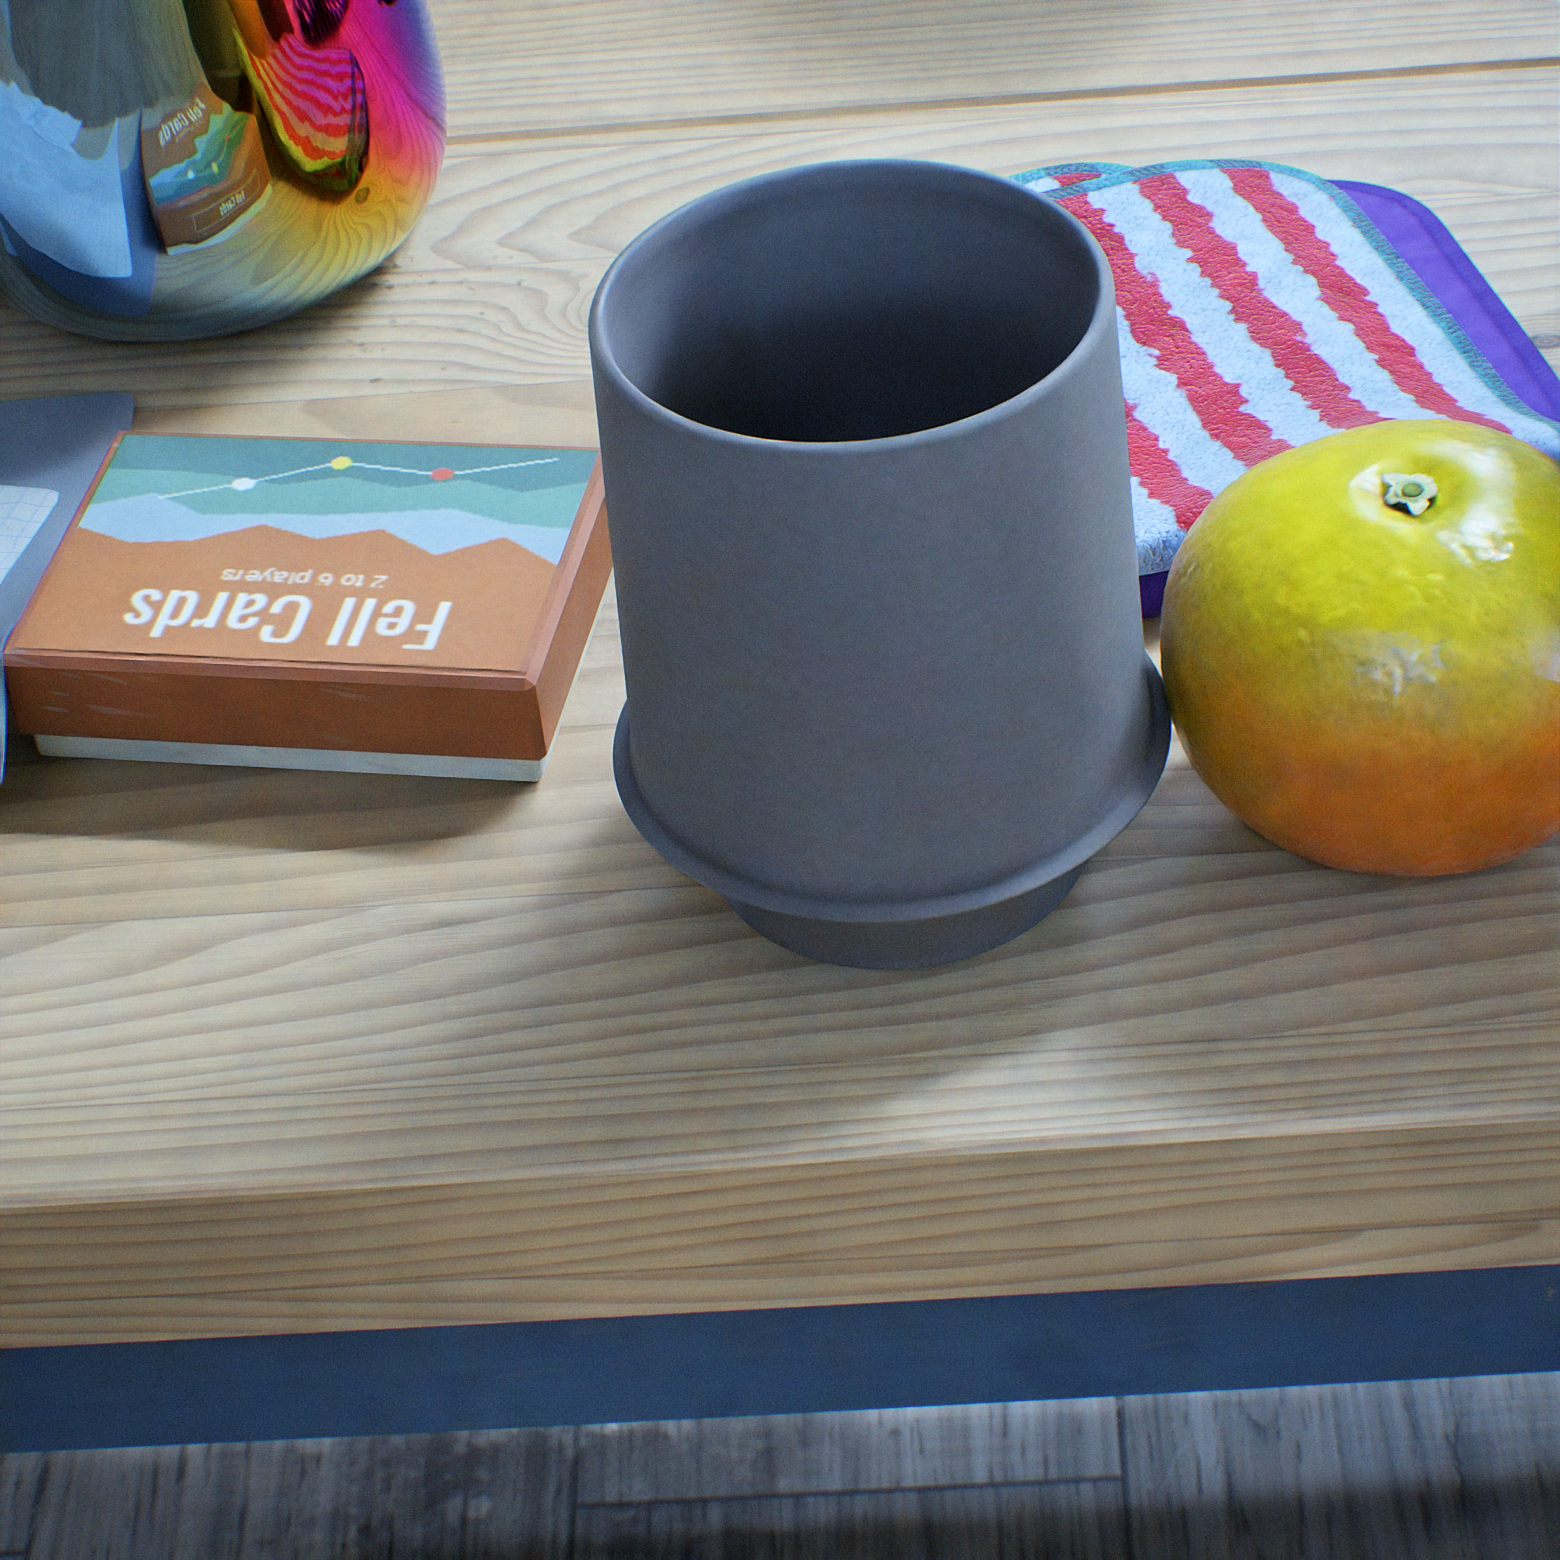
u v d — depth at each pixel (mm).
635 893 644
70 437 758
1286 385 714
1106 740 602
